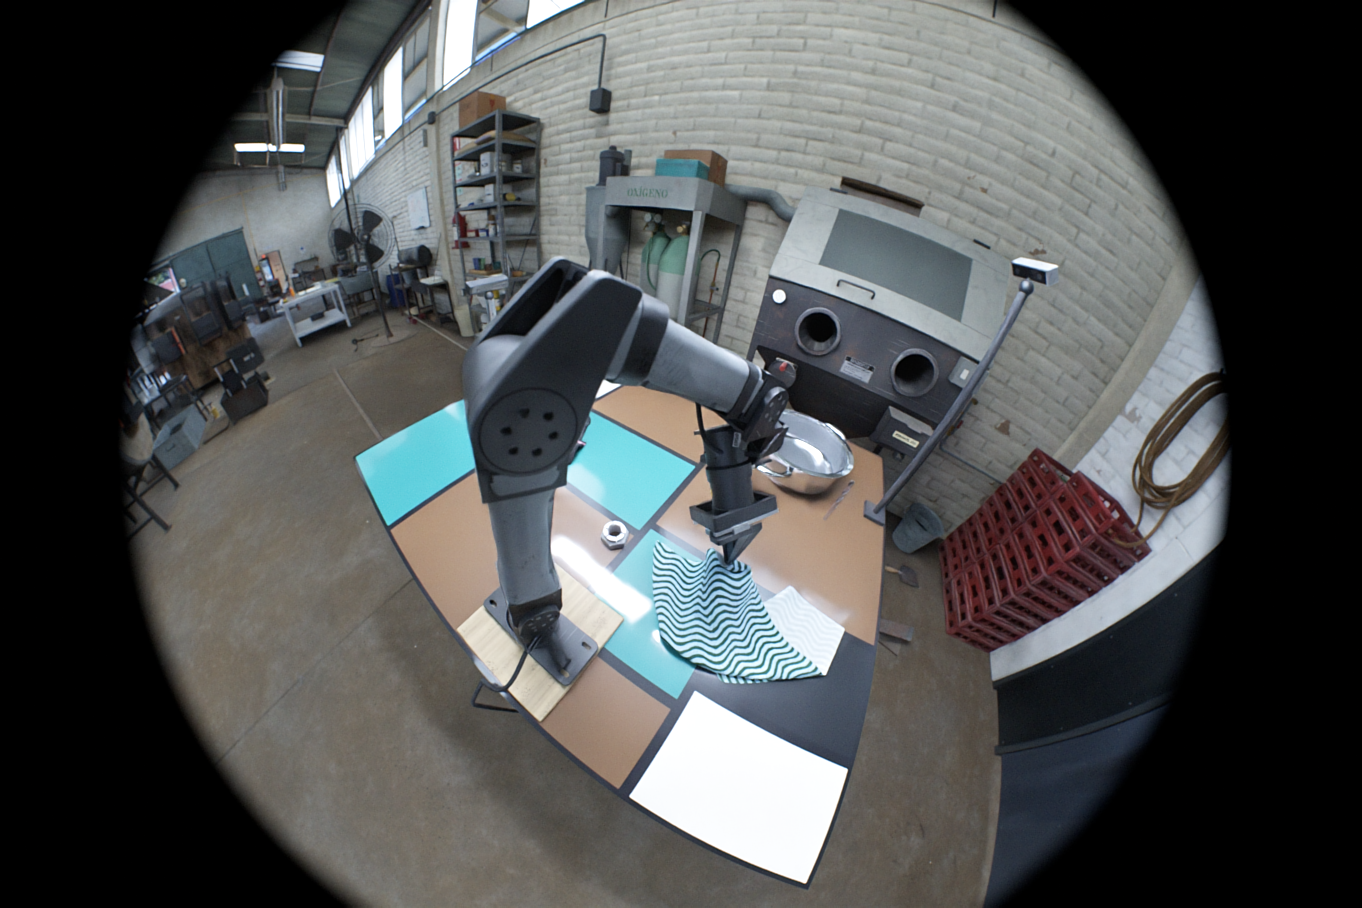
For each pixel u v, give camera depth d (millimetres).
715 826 216
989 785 552
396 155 2557
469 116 1411
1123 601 436
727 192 1153
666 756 280
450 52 1334
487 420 124
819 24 611
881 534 612
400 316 3880
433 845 379
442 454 607
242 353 1945
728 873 483
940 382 888
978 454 1374
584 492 597
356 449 1599
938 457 1542
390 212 3428
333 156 4003
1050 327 838
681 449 747
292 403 1821
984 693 912
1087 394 815
